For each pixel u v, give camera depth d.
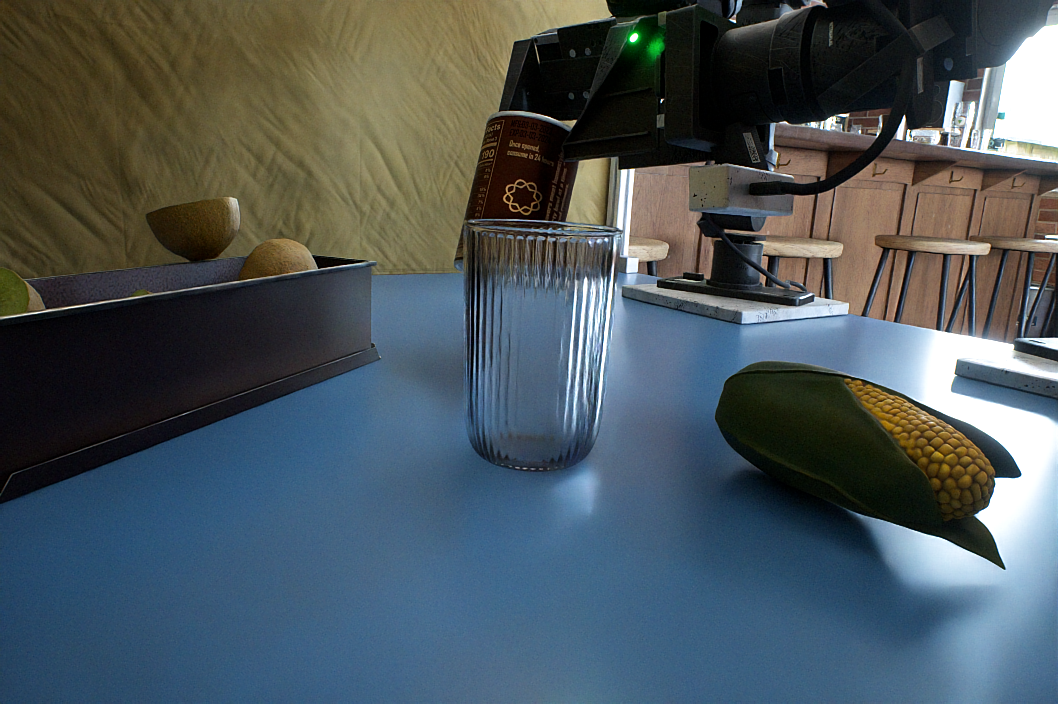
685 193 2.324
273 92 0.946
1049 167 3.207
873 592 0.280
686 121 0.418
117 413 0.368
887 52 0.363
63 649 0.223
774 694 0.220
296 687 0.212
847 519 0.343
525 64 0.606
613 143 0.473
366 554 0.288
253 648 0.228
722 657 0.236
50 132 0.820
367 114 1.016
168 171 0.895
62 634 0.229
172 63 0.872
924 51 0.354
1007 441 0.470
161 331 0.388
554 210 0.540
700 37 0.438
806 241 1.941
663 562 0.294
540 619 0.251
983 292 3.586
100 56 0.833
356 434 0.418
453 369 0.570
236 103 0.922
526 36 1.128
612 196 1.266
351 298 0.550
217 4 0.885
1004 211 3.535
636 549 0.303
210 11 0.882
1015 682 0.232
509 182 0.529
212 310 0.420
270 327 0.469
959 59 0.402
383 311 0.792
